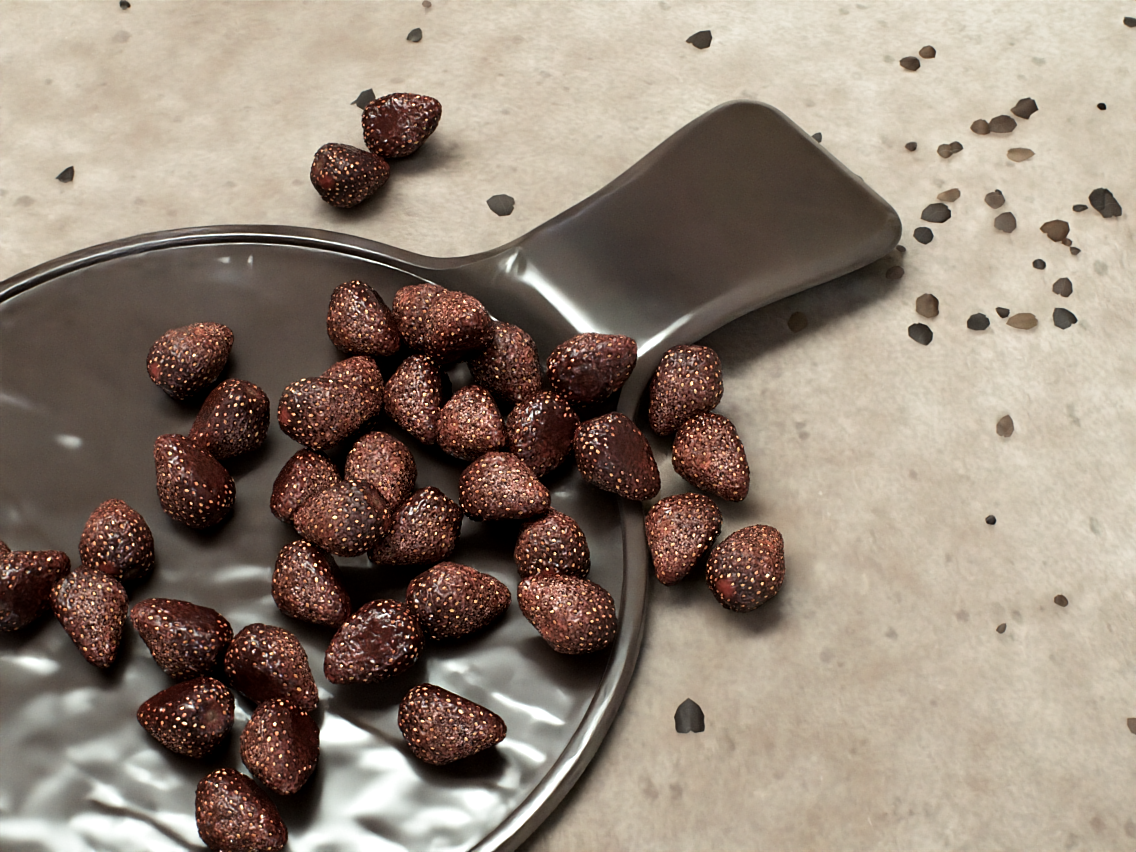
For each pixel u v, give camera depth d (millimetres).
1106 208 835
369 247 816
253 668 690
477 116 871
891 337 801
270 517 749
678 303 777
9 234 837
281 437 769
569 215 803
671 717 710
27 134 869
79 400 780
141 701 707
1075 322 802
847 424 778
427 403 750
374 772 690
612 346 746
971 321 802
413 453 764
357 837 677
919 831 684
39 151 863
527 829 676
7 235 837
